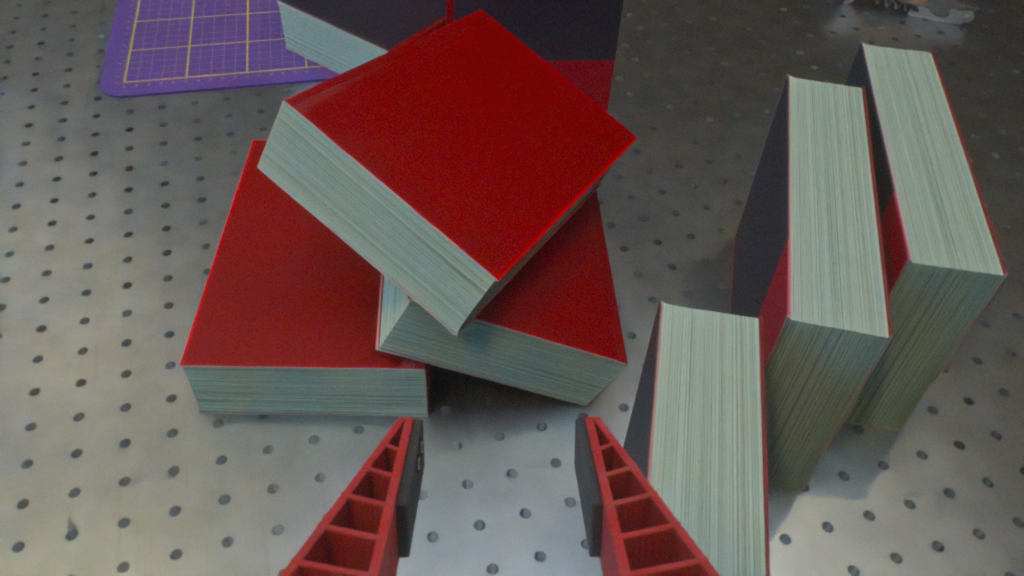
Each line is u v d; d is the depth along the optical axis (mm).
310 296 482
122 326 522
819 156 446
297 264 500
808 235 404
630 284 558
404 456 157
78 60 722
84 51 732
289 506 441
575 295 476
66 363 501
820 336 369
